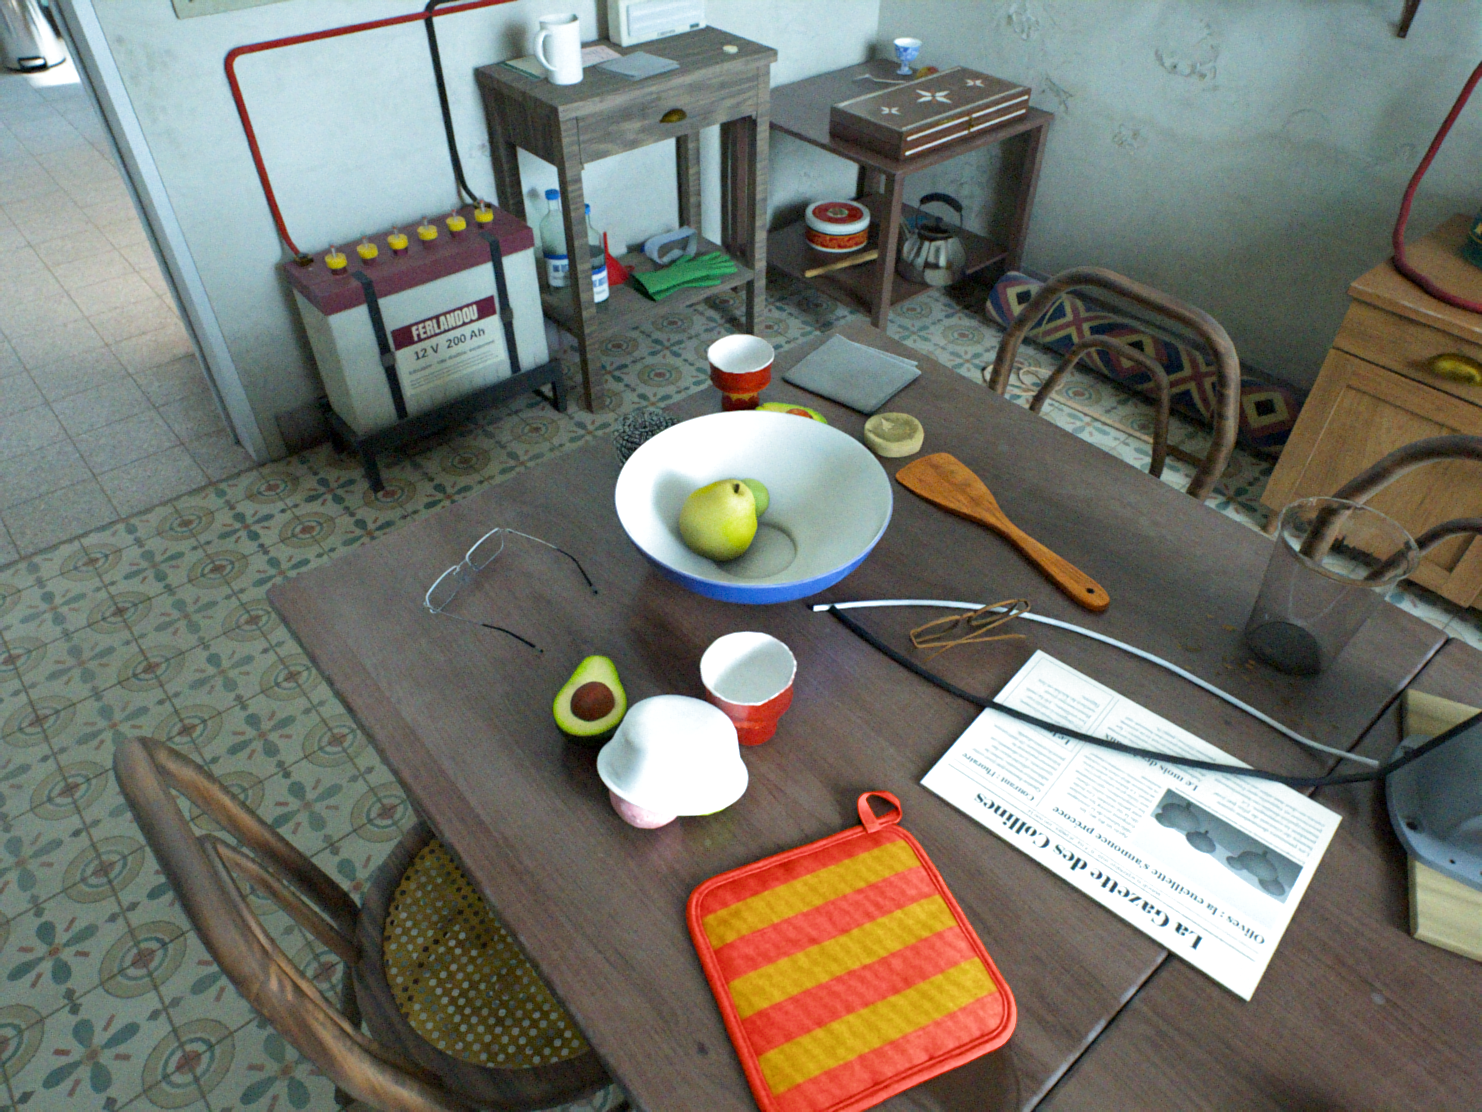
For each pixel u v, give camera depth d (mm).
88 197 3616
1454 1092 704
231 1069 1434
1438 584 2013
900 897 798
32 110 4256
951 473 1210
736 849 841
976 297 3109
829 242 2959
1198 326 1268
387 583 1073
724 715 861
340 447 2494
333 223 2274
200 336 2289
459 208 2456
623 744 823
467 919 1492
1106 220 2750
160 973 1535
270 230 2192
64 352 2845
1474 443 1075
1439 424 1887
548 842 845
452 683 972
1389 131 2154
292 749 1842
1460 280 1885
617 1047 723
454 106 2316
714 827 856
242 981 661
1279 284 2472
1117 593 1067
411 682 972
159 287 3128
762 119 2487
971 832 854
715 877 814
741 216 2957
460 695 961
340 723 1886
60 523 2303
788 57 2883
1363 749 920
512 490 1190
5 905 1616
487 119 2385
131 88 1894
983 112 2559
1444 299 1815
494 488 1193
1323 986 758
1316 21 2167
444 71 2260
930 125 2451
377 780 1793
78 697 1930
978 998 740
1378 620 1040
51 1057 1445
